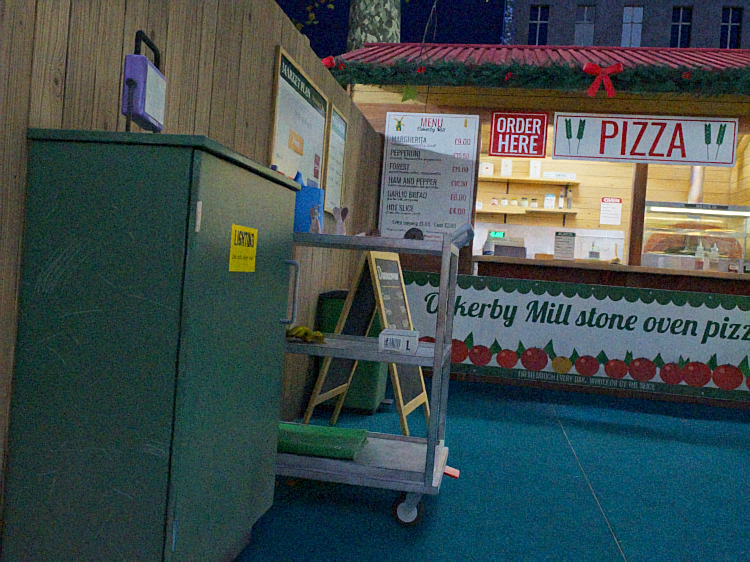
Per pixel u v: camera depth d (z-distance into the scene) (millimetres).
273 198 1730
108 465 1323
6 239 1324
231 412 1554
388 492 2440
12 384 1371
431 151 5254
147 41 1462
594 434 3670
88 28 1527
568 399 4743
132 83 1384
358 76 4710
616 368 5018
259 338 1705
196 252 1307
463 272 5224
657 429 3933
